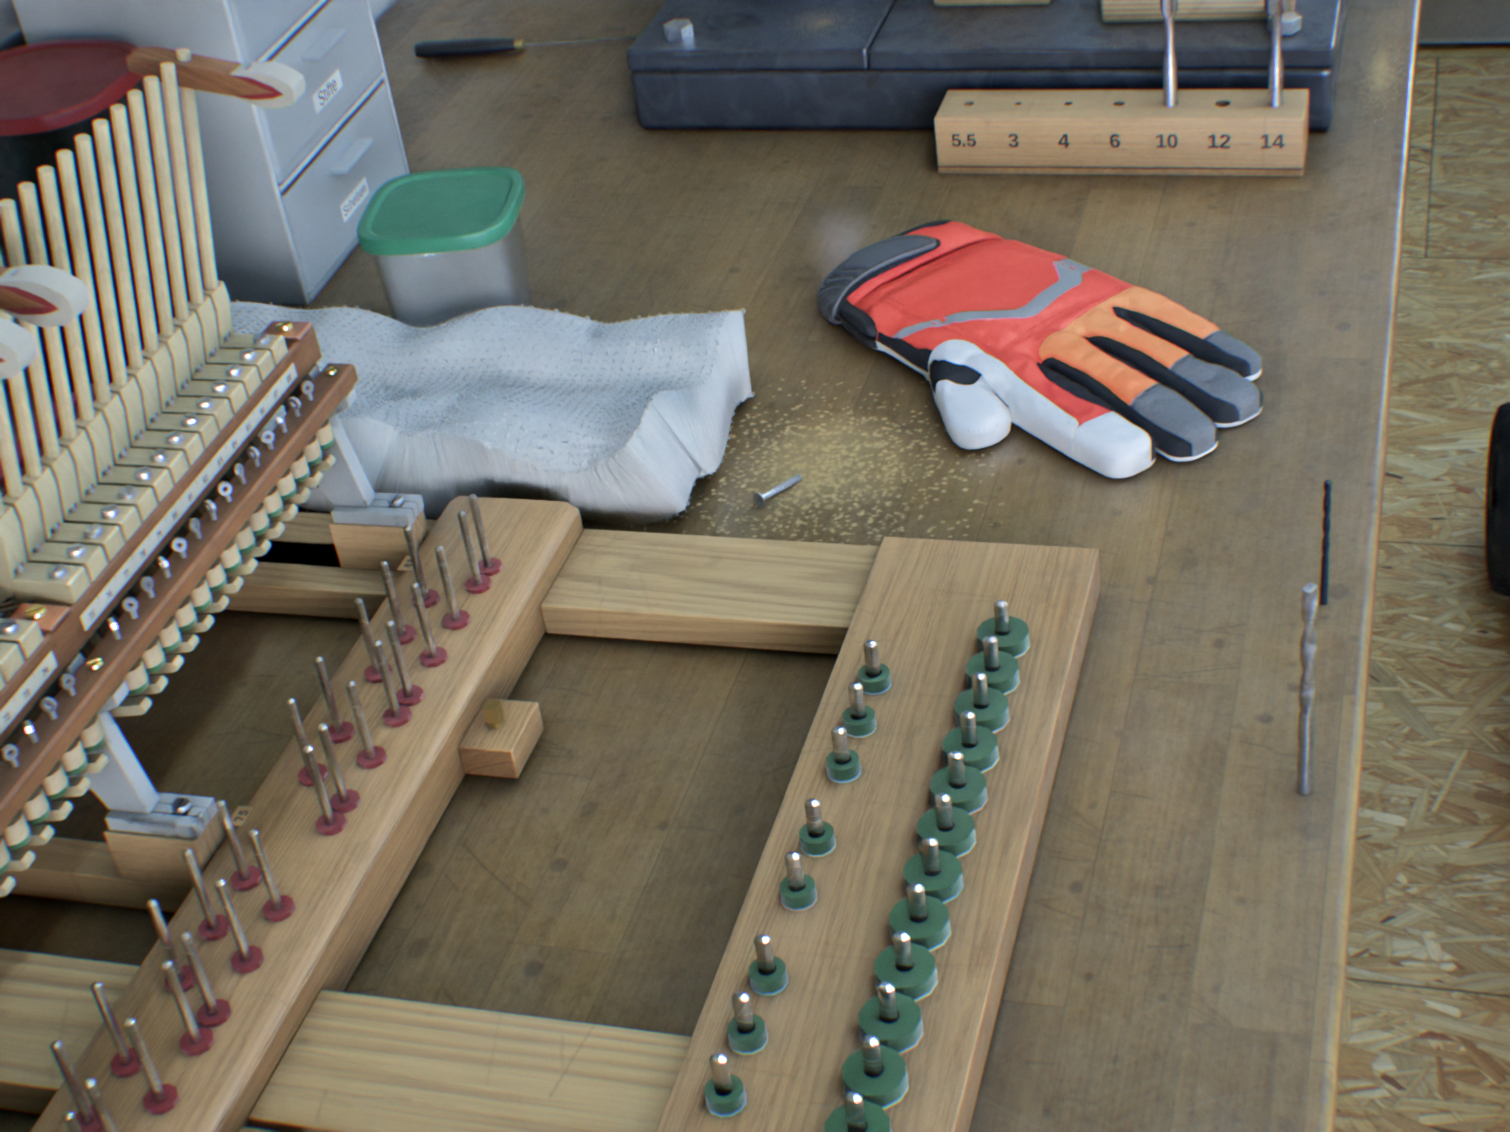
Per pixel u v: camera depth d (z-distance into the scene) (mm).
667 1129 709
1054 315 1109
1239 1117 715
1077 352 1080
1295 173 1256
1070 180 1289
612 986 798
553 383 1077
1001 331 1099
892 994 719
